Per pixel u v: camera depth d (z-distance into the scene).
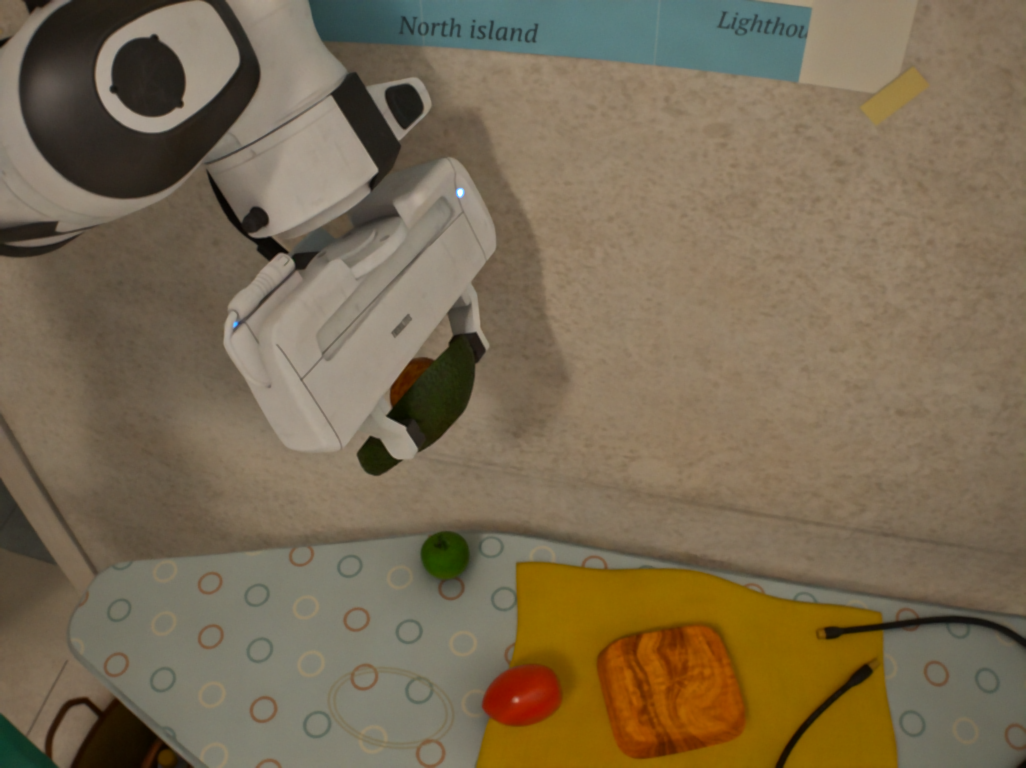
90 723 1.561
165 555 1.166
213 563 0.816
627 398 0.729
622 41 0.511
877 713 0.691
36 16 0.316
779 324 0.635
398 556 0.820
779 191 0.557
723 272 0.615
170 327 0.811
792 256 0.590
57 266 0.790
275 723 0.704
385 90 0.455
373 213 0.495
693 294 0.636
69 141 0.312
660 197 0.585
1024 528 0.720
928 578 0.802
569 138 0.570
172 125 0.332
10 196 0.349
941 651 0.728
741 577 0.794
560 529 0.886
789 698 0.707
